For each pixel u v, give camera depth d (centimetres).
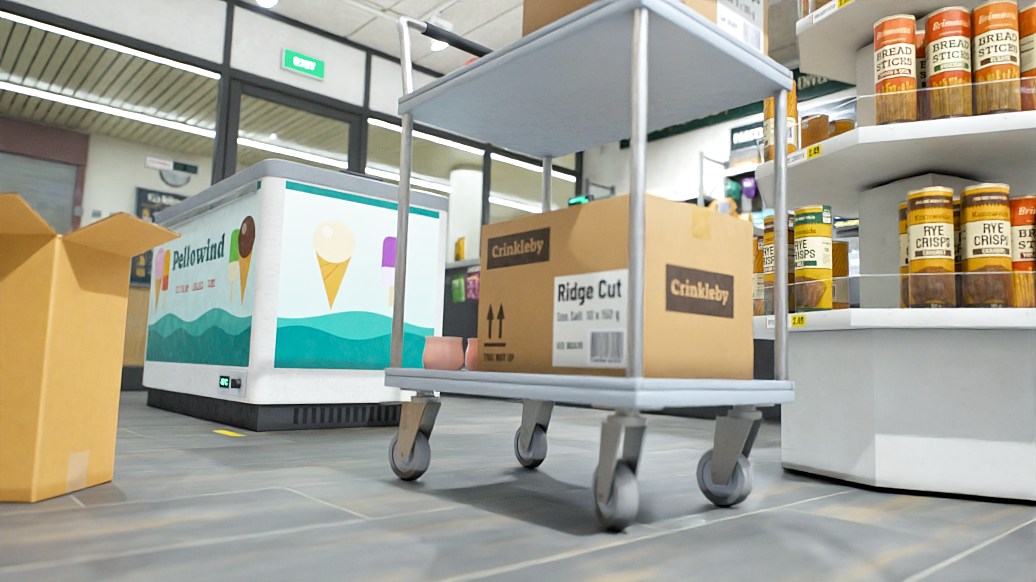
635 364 90.6
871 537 98.9
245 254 225.3
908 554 90.1
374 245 240.3
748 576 78.2
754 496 128.6
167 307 285.1
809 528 103.5
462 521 101.0
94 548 81.4
